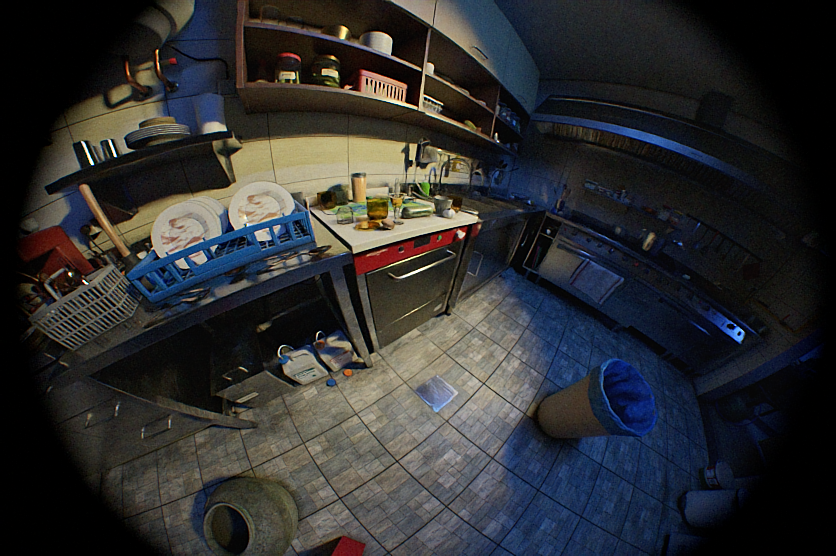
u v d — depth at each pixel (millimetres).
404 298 809
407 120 751
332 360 791
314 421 610
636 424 275
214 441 326
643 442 365
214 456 269
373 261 555
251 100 252
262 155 489
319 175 739
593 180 1314
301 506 248
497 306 1477
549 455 493
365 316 694
